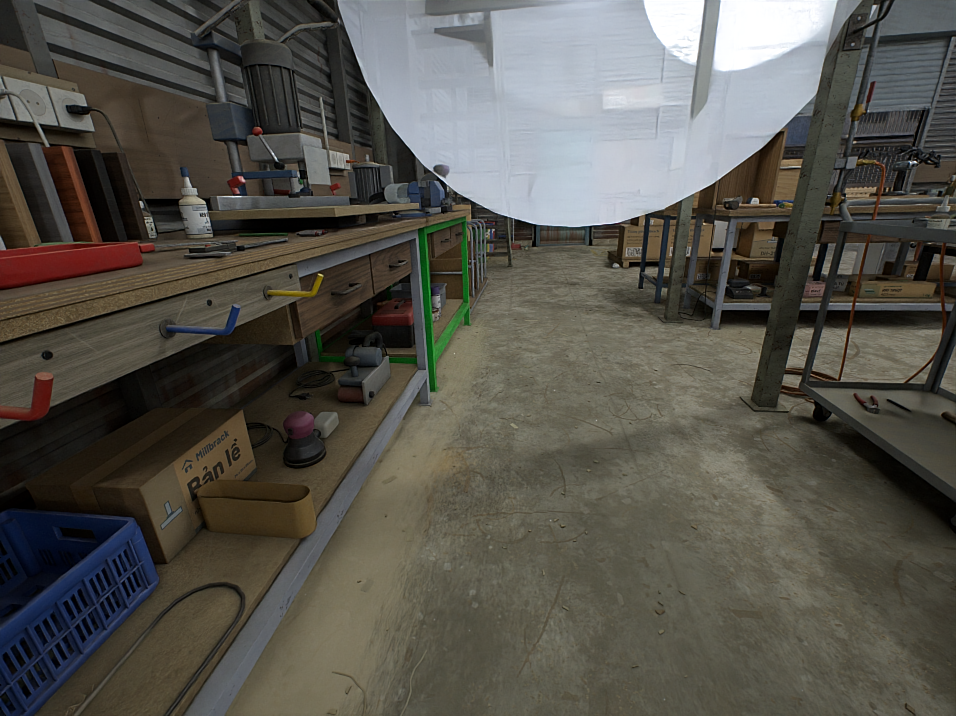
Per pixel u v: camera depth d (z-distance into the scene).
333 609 1.018
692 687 0.834
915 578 1.050
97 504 0.867
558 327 3.149
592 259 6.420
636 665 0.873
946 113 6.825
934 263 3.489
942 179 7.052
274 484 1.008
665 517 1.273
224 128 1.272
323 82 2.493
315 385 1.772
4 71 0.925
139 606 0.818
